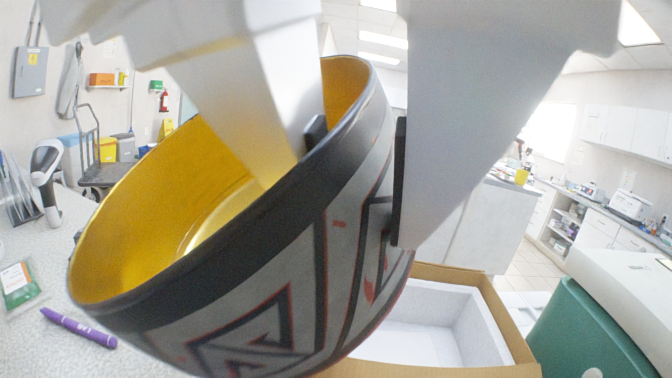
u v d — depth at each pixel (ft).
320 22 13.443
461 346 0.840
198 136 0.511
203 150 0.529
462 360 0.787
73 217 1.124
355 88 0.380
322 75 0.422
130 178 0.391
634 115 4.523
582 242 6.022
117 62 7.548
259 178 0.168
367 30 13.502
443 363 0.787
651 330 0.192
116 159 8.267
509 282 6.114
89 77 6.322
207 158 0.541
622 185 5.631
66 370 0.355
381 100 0.210
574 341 0.439
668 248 2.414
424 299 0.952
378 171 0.186
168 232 0.462
